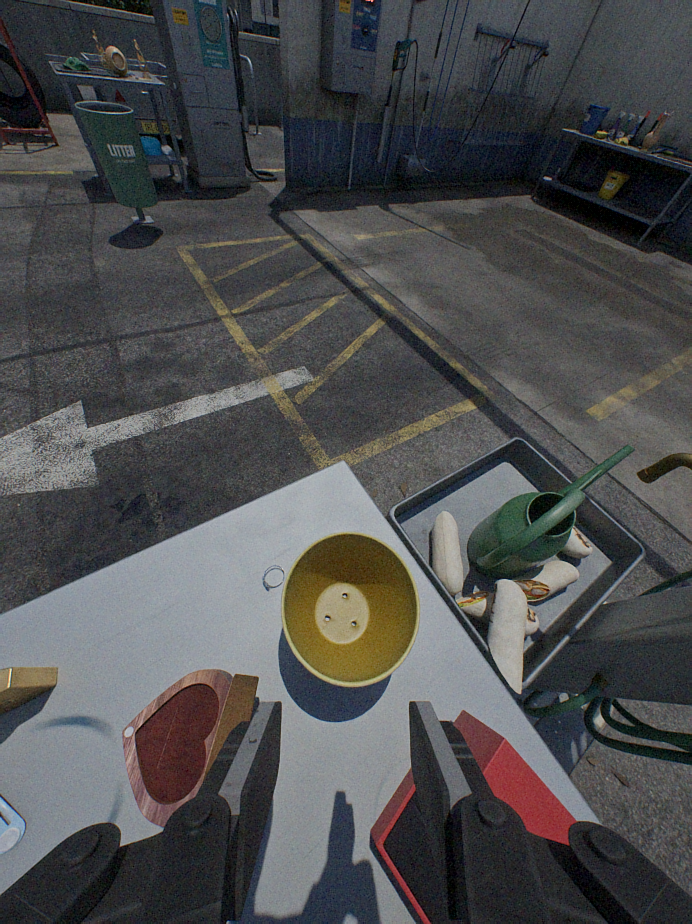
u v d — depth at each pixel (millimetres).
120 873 56
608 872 52
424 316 2396
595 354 2367
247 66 5289
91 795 196
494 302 2677
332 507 333
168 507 1259
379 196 4070
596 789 914
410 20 3202
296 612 238
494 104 4300
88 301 1995
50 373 1600
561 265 3384
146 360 1745
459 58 3686
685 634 477
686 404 2121
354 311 2320
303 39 2914
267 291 2329
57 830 186
